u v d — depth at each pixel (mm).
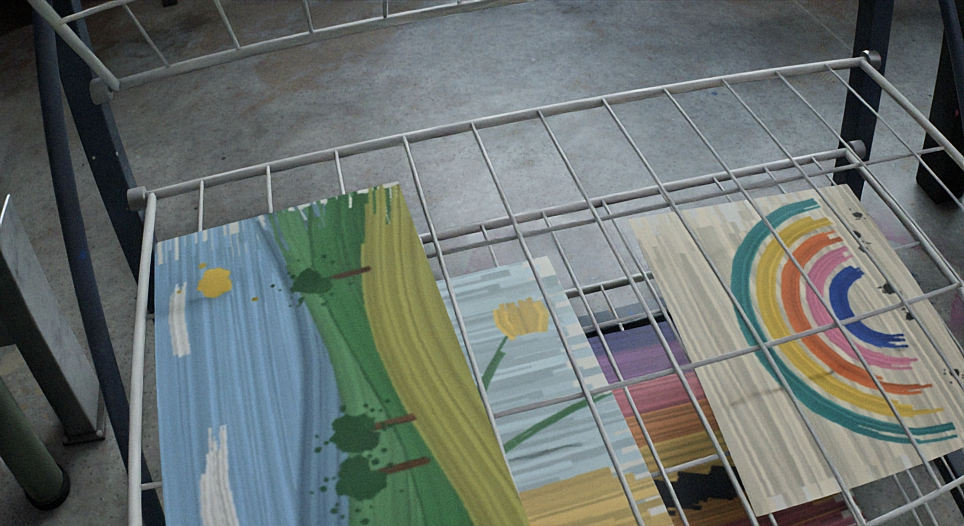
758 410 535
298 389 454
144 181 1311
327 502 399
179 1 1858
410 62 1510
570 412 544
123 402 511
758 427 525
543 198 1193
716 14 1581
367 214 560
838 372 551
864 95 723
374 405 442
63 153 485
